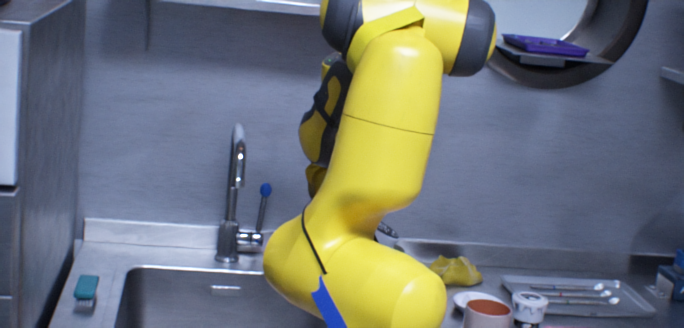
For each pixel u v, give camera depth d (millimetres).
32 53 1300
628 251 2170
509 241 2123
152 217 2000
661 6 2041
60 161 1663
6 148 1277
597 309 1913
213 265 1925
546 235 2132
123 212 1989
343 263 1081
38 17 1337
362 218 1124
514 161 2080
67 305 1645
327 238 1108
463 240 2108
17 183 1320
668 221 2166
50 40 1447
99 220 1970
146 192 1985
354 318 1057
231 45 1937
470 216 2096
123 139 1952
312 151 1503
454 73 1167
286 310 1931
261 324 1929
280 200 2029
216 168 1993
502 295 1942
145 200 1989
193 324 1909
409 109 1059
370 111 1062
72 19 1672
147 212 1996
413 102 1060
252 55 1947
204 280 1895
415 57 1060
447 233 2098
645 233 2165
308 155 1520
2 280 1302
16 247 1312
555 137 2079
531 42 2069
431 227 2090
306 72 1971
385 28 1104
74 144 1842
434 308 1044
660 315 1925
